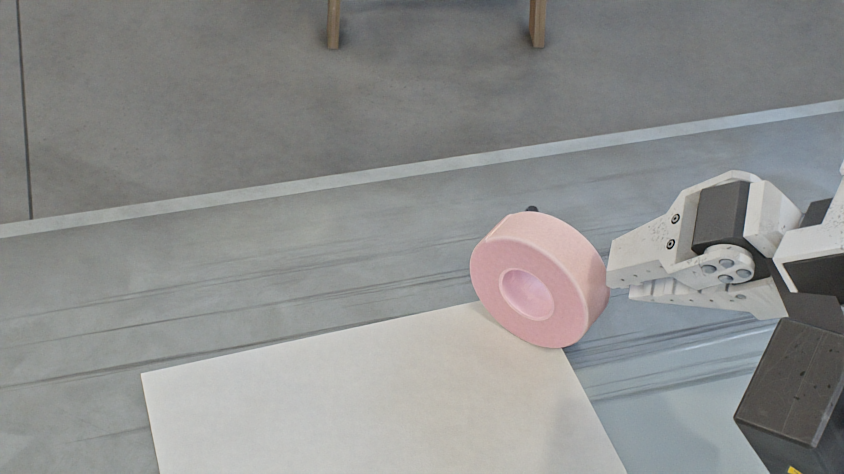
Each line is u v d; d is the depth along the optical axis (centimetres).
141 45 222.2
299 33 227.9
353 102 213.3
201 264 60.8
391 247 62.5
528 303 57.3
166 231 62.4
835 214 44.4
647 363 57.6
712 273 47.1
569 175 67.5
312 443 53.0
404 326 58.4
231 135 204.6
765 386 41.1
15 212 187.9
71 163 197.1
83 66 216.5
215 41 224.4
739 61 229.5
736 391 56.7
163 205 63.8
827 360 40.5
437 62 223.6
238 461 52.1
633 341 58.6
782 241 45.0
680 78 224.3
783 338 41.7
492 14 236.4
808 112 73.1
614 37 233.0
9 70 214.4
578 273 53.4
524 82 220.6
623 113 215.4
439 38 229.4
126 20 227.8
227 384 55.2
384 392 55.4
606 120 213.6
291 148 203.0
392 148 204.6
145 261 60.7
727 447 54.3
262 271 60.7
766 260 46.3
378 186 65.9
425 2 238.2
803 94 222.8
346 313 58.9
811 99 221.8
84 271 60.0
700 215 47.5
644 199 66.4
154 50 221.3
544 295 57.7
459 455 53.0
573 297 53.7
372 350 57.2
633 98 218.9
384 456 52.8
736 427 55.1
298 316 58.6
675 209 49.9
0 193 190.8
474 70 222.4
